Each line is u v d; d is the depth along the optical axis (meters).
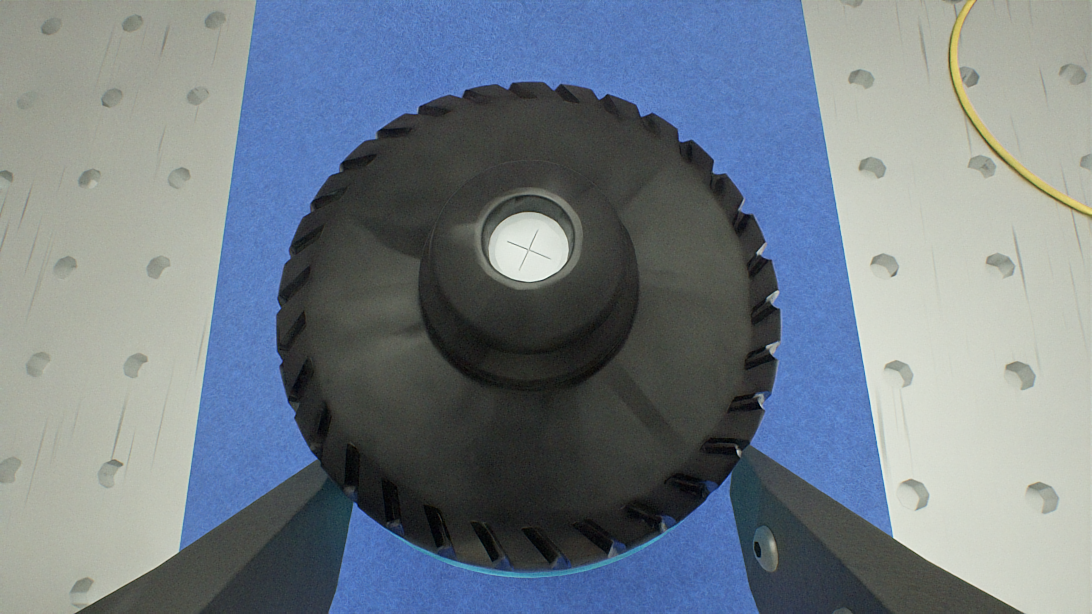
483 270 0.078
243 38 0.439
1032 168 0.367
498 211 0.081
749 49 0.401
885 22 0.403
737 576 0.313
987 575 0.308
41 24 0.457
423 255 0.089
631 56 0.406
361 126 0.406
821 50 0.401
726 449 0.096
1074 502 0.314
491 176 0.083
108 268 0.394
